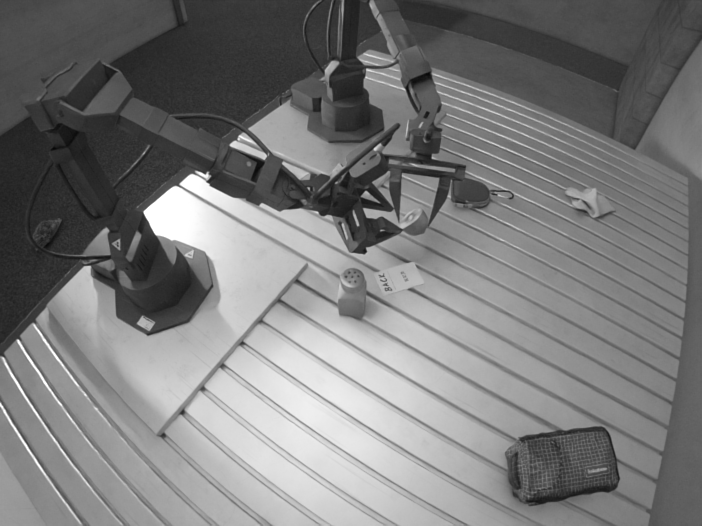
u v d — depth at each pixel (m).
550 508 0.494
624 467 0.527
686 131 1.339
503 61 3.232
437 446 0.564
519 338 0.669
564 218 0.844
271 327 0.696
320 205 0.547
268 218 0.842
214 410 0.598
